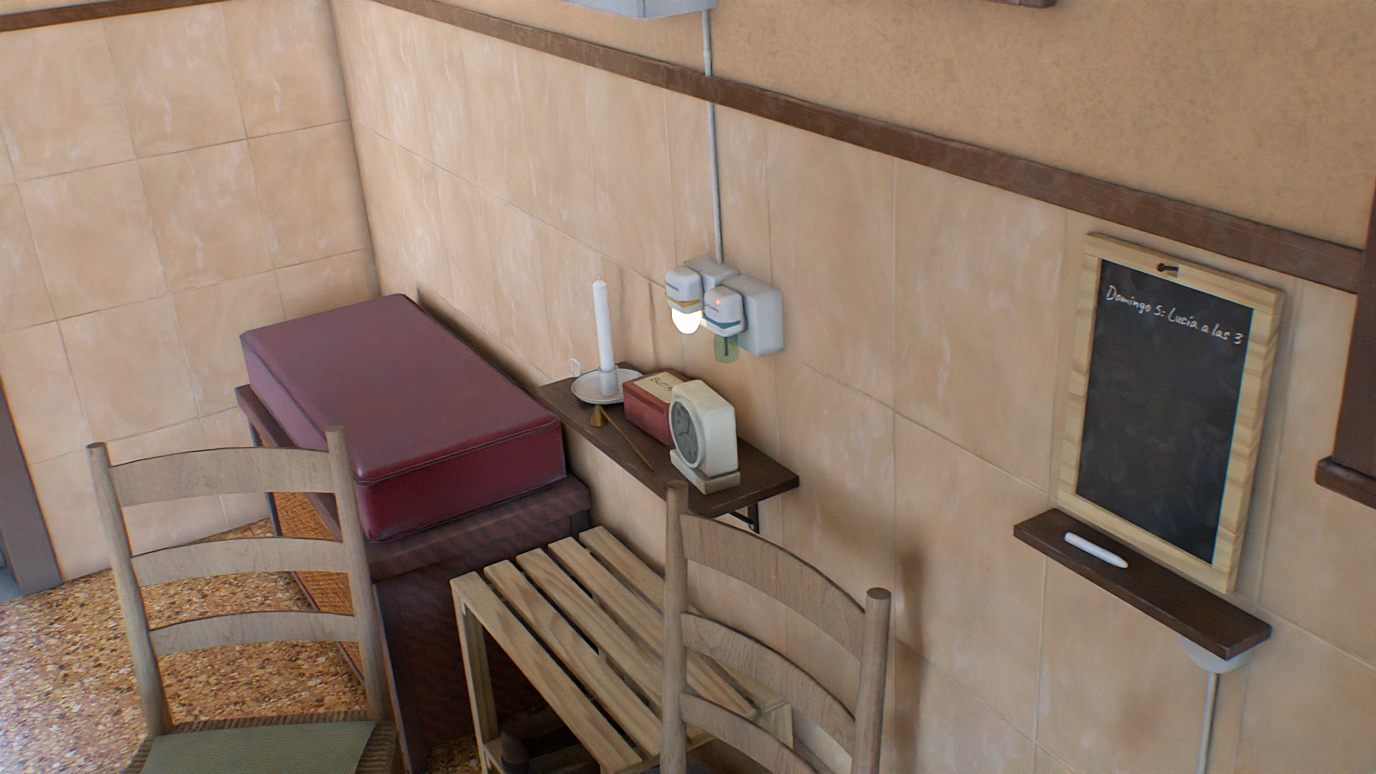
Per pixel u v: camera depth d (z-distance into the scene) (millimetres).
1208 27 1050
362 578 1859
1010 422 1389
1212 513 1155
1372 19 933
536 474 2424
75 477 3132
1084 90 1178
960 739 1634
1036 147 1248
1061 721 1452
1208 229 1090
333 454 1799
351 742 1865
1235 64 1038
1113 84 1148
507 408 2452
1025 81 1237
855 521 1707
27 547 3116
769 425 1833
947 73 1327
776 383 1785
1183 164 1107
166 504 3269
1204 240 1096
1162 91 1106
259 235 3168
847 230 1548
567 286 2316
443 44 2516
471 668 2334
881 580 1692
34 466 3074
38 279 2944
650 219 1973
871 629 1359
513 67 2259
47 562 3152
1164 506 1201
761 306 1701
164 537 3295
